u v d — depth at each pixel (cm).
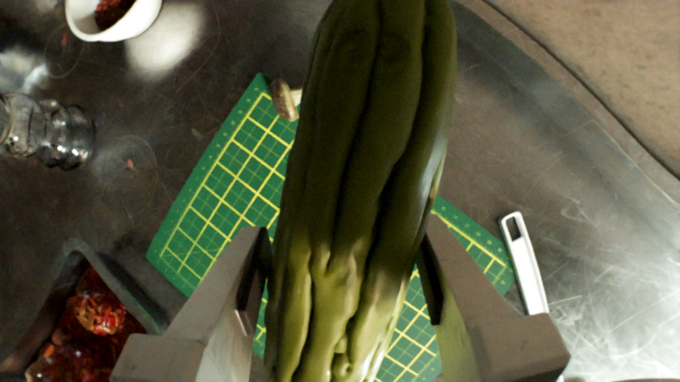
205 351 5.3
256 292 8.4
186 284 32.6
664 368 26.4
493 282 29.0
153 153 33.7
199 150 33.0
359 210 6.5
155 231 33.4
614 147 23.0
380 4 5.6
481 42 27.0
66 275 30.8
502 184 29.4
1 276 36.9
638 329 26.8
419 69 5.7
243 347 7.5
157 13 33.9
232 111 32.4
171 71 33.7
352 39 5.7
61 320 33.0
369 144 6.0
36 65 37.0
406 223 6.9
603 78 22.6
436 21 5.7
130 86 34.4
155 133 33.7
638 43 17.5
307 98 6.4
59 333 32.6
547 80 24.0
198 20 33.6
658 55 17.2
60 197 35.6
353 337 8.0
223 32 33.1
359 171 6.2
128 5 31.8
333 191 6.5
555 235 28.5
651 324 26.7
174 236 32.9
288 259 7.4
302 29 32.0
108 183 34.5
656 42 16.7
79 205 35.1
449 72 6.0
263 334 31.5
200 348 5.2
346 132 6.0
